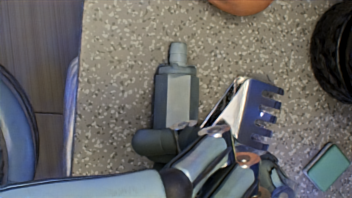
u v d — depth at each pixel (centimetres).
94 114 44.7
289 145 46.7
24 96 126.2
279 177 34.6
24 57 133.4
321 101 46.6
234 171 24.2
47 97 135.0
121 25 44.2
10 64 133.2
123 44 44.3
